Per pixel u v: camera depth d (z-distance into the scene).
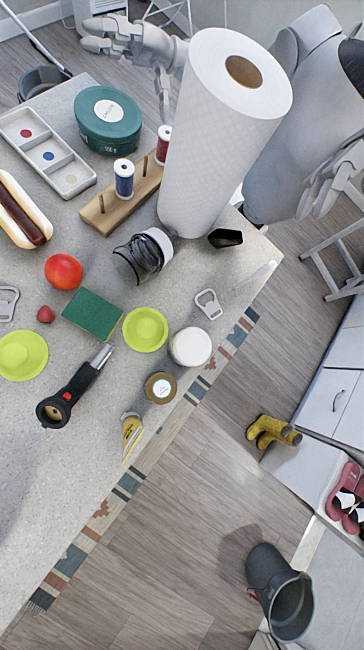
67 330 0.333
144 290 0.375
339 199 1.941
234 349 1.397
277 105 0.207
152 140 0.431
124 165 0.327
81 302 0.323
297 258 1.674
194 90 0.195
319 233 1.789
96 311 0.327
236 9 1.510
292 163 0.393
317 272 1.707
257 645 1.104
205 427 1.272
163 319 0.373
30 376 0.307
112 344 0.347
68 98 0.398
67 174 0.370
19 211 0.306
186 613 1.076
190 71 0.190
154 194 0.411
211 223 0.385
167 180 0.316
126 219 0.388
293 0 1.322
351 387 1.152
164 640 1.029
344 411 1.089
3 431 0.289
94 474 0.310
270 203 0.493
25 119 0.365
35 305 0.326
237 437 1.312
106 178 0.391
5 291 0.318
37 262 0.337
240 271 0.432
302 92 0.328
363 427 0.958
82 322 0.319
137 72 1.581
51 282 0.307
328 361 1.428
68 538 0.287
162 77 0.407
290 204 0.459
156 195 0.412
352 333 1.420
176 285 0.392
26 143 0.347
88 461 0.311
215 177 0.267
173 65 0.401
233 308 0.415
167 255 0.343
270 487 1.314
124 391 0.340
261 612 1.174
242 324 1.442
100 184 0.386
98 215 0.359
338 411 1.117
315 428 1.158
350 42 0.288
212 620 1.102
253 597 1.094
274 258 0.461
